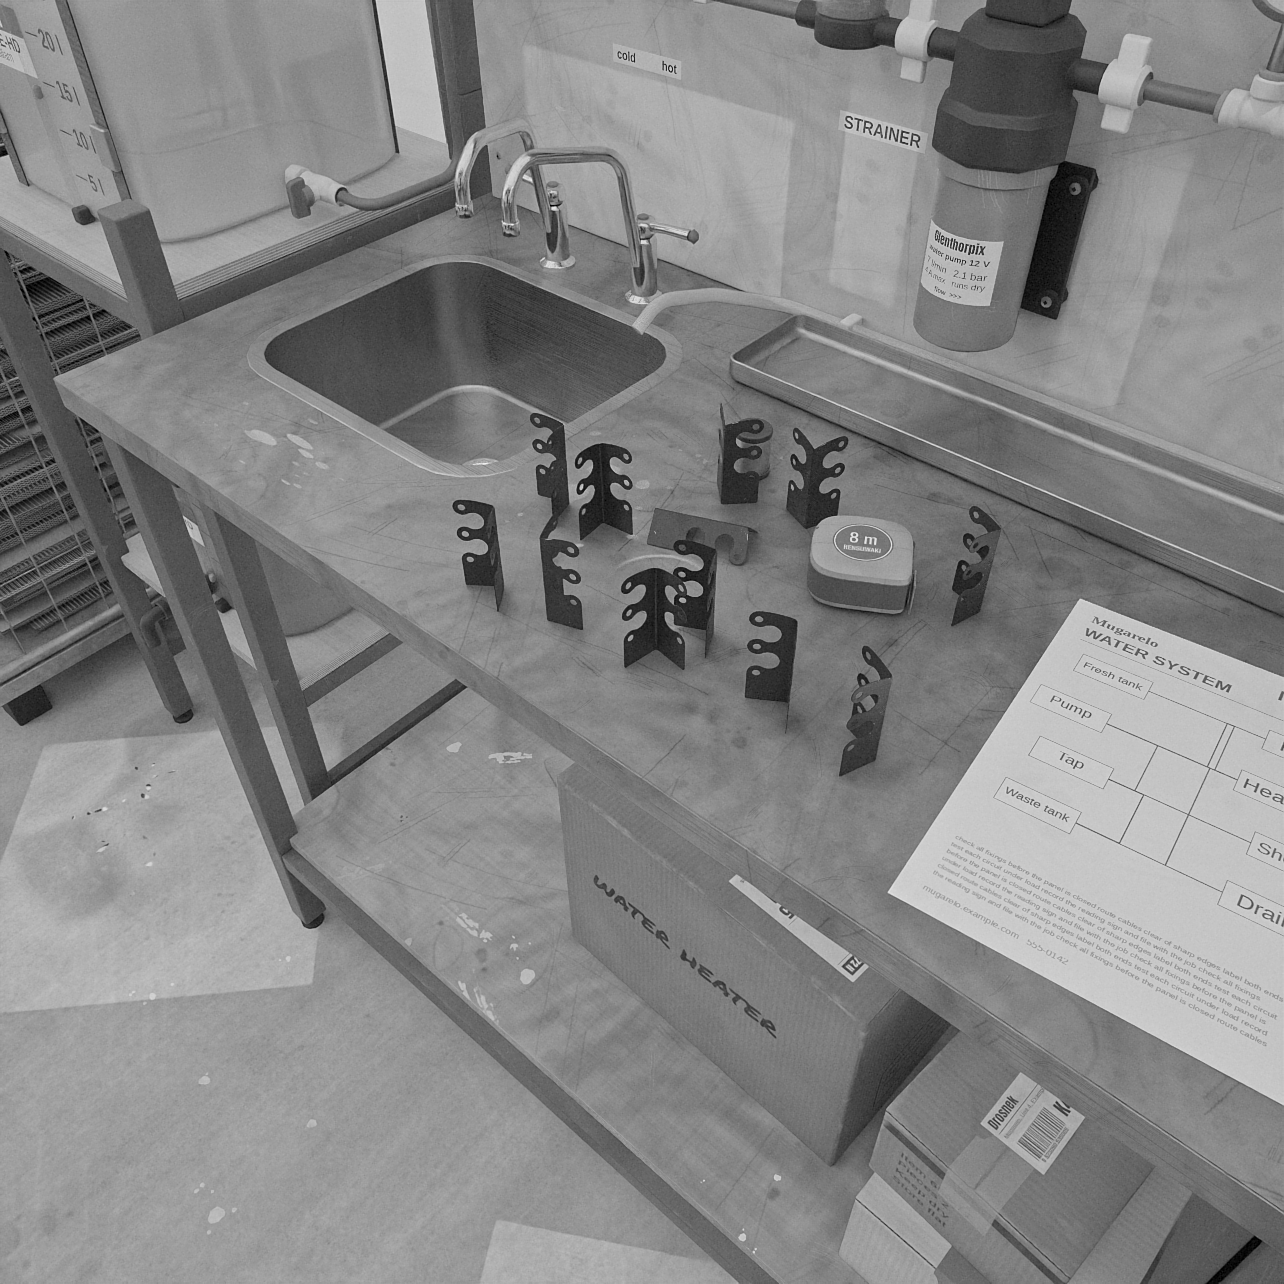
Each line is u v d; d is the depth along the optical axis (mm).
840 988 1004
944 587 809
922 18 800
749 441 877
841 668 751
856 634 775
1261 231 791
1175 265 842
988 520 747
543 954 1381
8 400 1744
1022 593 803
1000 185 793
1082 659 753
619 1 1049
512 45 1167
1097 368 926
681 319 1096
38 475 1830
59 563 1917
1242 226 797
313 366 1129
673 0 1010
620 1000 1336
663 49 1045
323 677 1534
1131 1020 569
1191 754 693
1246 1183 512
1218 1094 542
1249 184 780
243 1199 1379
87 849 1757
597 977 1358
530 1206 1369
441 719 1662
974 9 840
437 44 1246
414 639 802
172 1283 1313
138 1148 1425
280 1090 1477
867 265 1021
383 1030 1535
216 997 1574
